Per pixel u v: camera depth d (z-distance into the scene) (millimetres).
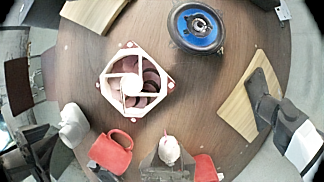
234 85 205
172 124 241
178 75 206
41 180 64
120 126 251
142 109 217
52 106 1117
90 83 218
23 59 263
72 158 1342
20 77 265
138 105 225
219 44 141
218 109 225
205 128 243
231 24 162
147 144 265
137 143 266
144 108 218
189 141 257
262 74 165
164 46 190
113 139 267
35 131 104
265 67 167
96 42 188
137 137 259
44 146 99
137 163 296
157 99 199
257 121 203
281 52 158
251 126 219
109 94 208
